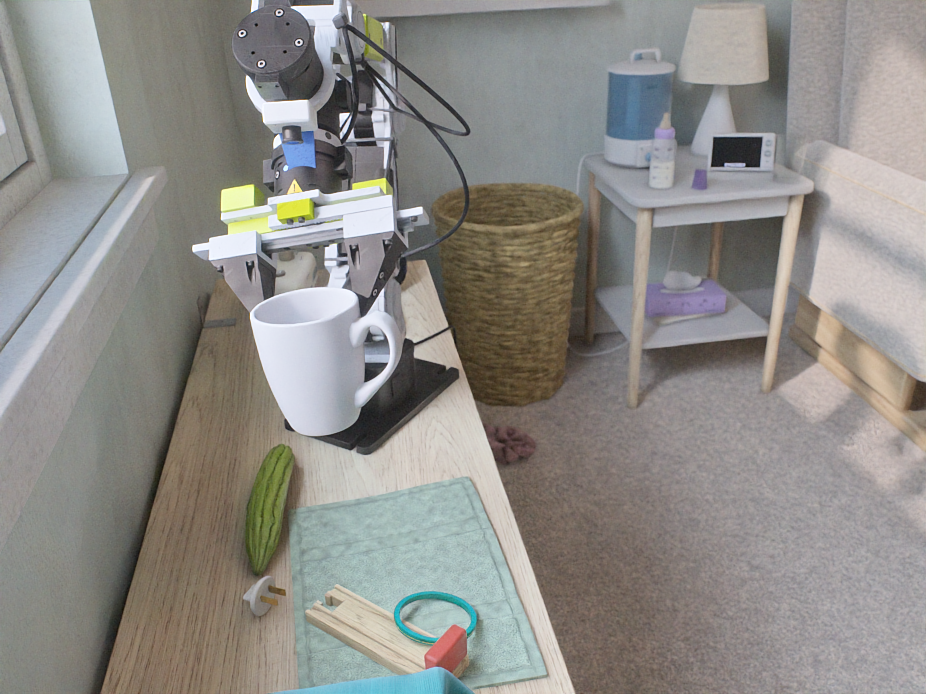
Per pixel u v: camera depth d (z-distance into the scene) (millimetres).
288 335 598
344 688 489
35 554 593
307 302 672
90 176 964
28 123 900
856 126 2092
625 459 1955
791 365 2333
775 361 2164
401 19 2064
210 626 705
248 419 1005
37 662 577
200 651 681
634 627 1489
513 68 2164
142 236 953
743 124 2341
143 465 900
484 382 2165
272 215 672
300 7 682
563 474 1911
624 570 1621
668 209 1916
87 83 921
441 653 614
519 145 2261
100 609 715
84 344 710
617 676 1394
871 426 2042
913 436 1963
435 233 2336
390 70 913
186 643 689
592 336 2476
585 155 2215
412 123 2186
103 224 811
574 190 2347
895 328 1828
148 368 967
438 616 701
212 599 734
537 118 2235
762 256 2547
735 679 1380
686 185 1954
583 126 2266
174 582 755
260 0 690
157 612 722
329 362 613
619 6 2138
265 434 973
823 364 2310
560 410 2163
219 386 1081
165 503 861
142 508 878
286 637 691
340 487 875
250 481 890
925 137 2116
